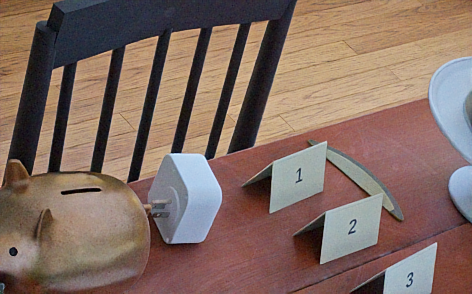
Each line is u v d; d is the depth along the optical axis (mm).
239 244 1422
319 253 1456
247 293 1369
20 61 2813
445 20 3582
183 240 1377
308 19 3342
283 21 1680
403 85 3262
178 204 1355
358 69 3246
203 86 2971
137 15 1498
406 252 1510
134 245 1187
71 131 2697
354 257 1471
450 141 1496
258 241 1437
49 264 1143
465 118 1551
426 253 1436
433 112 1527
